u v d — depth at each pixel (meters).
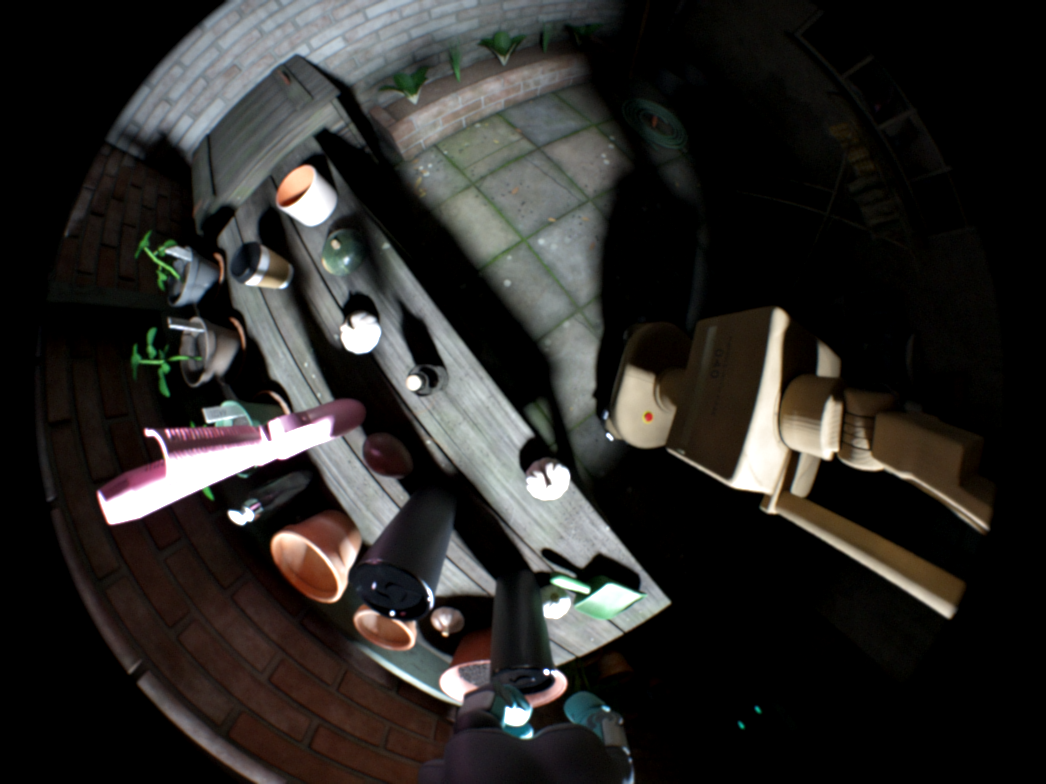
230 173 0.347
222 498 0.322
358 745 0.162
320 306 0.369
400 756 0.188
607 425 1.117
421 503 0.318
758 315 0.431
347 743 0.153
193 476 0.088
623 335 1.151
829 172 0.722
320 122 0.413
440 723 0.316
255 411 0.302
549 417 1.235
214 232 0.416
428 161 1.098
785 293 1.240
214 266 0.316
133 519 0.113
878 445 0.182
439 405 0.391
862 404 0.220
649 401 0.981
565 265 1.180
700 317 1.228
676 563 1.352
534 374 1.216
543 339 1.204
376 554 0.207
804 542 1.448
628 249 1.184
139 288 0.221
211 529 0.261
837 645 0.667
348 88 0.638
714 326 0.577
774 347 0.394
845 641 0.607
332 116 0.422
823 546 1.476
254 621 0.225
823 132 0.549
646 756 0.471
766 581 1.451
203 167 0.312
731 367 0.495
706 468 0.500
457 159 1.106
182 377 0.293
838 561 1.211
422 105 0.882
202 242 0.488
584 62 0.883
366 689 0.289
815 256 1.179
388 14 0.352
